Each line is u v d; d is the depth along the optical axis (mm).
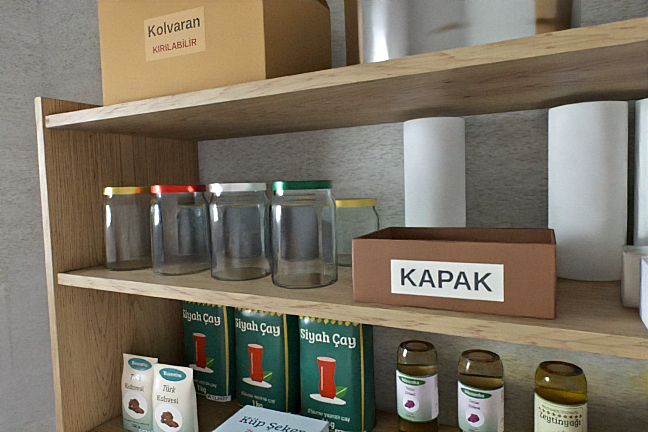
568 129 574
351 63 543
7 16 1199
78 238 774
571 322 411
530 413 727
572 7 472
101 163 811
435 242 460
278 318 798
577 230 574
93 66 1171
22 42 1231
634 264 448
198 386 904
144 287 643
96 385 804
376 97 553
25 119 1239
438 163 655
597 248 565
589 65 425
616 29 359
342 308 495
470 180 746
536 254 421
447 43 447
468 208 750
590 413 686
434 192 658
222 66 626
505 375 741
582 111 562
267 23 603
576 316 428
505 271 434
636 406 658
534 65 419
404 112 679
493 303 441
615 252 566
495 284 438
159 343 925
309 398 769
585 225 568
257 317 816
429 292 466
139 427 778
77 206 772
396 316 466
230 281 634
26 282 1242
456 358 777
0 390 1187
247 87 532
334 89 498
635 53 388
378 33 489
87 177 788
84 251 783
